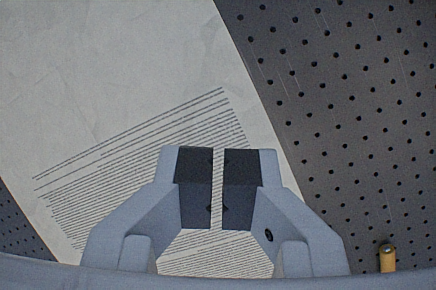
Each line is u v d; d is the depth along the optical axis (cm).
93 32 36.5
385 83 33.9
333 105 35.8
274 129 37.9
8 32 37.9
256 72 35.8
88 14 35.8
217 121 38.5
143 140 40.8
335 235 6.9
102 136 41.5
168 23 35.0
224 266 46.6
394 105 34.6
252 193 8.4
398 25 31.3
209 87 37.1
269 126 37.8
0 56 39.4
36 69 39.4
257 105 37.1
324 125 36.8
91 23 36.1
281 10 32.9
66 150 43.3
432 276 5.2
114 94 39.1
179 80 37.3
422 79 32.9
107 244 6.5
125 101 39.2
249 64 35.6
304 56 34.3
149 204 7.6
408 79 33.3
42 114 41.7
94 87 39.1
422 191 38.0
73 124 41.5
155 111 39.2
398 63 32.8
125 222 7.1
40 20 36.8
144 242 6.7
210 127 38.9
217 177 41.2
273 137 38.2
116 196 44.8
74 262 51.8
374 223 40.6
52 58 38.5
